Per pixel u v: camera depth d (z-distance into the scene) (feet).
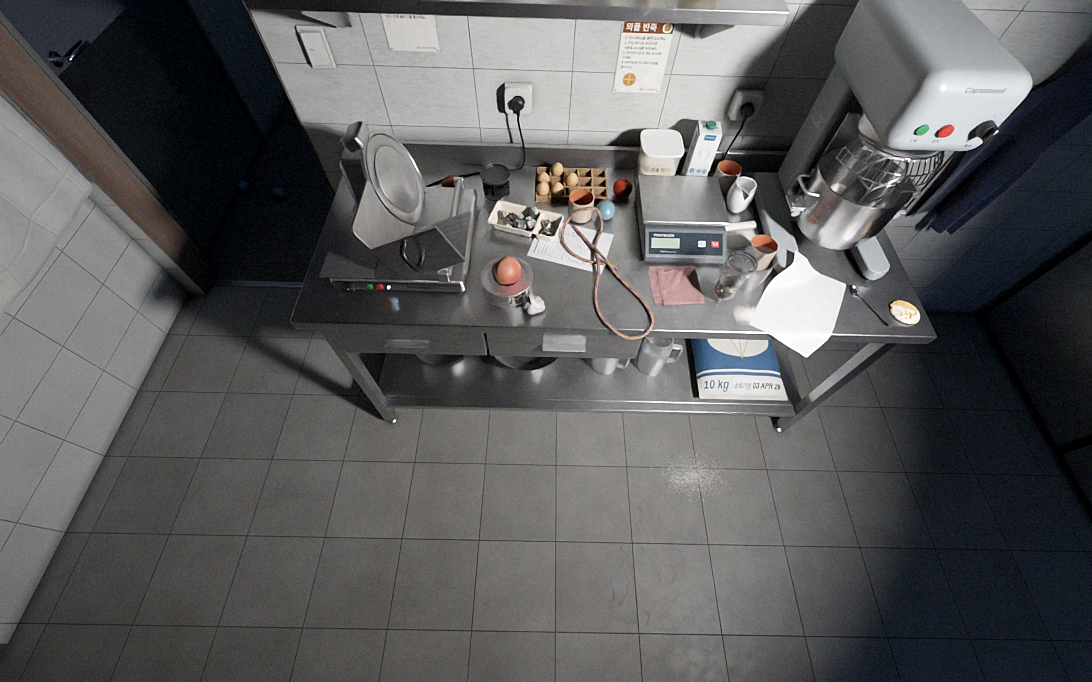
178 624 5.499
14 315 5.354
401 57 4.597
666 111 5.038
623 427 6.890
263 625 5.513
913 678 5.384
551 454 6.655
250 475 6.411
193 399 6.970
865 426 6.982
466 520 6.170
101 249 6.387
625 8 3.383
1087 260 6.413
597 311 4.414
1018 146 5.021
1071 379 6.572
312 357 7.381
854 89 3.822
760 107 4.863
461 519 6.175
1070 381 6.584
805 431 6.920
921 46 3.234
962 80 3.059
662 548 6.045
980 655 5.515
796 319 4.446
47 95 5.361
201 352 7.384
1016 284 7.448
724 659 5.439
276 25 4.367
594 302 4.472
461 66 4.663
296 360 7.347
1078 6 4.141
